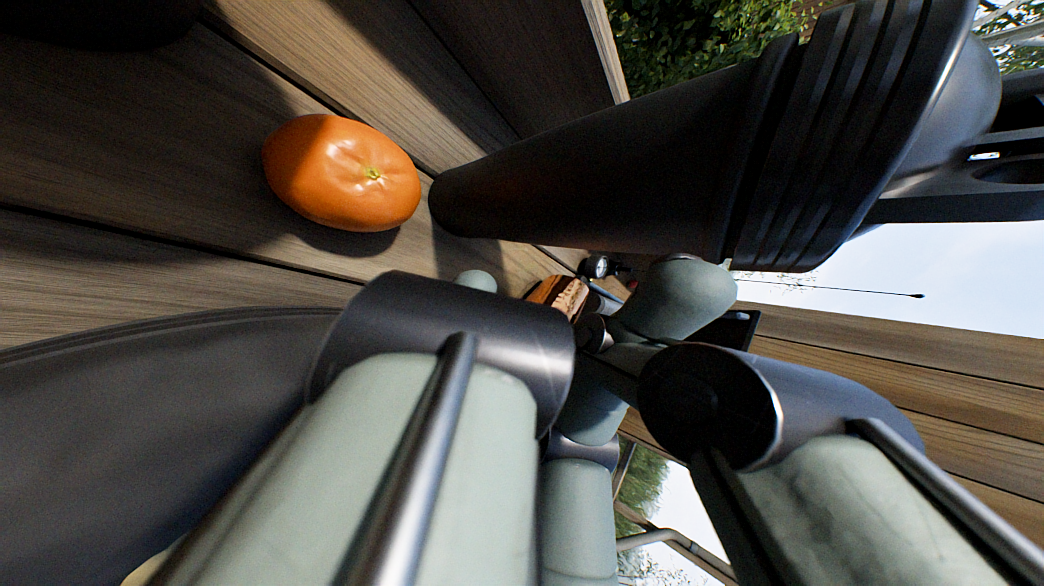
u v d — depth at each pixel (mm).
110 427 59
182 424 66
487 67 168
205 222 111
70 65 82
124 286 100
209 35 99
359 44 132
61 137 84
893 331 478
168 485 66
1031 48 7512
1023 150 57
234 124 109
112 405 61
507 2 130
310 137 94
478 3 133
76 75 83
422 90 160
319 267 145
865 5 55
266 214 124
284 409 80
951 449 408
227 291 121
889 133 50
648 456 10119
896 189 61
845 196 58
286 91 118
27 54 77
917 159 56
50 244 87
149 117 94
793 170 60
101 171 90
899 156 51
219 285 119
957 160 59
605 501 50
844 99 53
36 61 78
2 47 74
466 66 171
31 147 81
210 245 114
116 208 94
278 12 110
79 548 59
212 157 107
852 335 504
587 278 386
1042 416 377
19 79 77
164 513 68
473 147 198
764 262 82
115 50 84
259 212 122
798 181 60
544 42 144
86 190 89
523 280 293
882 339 482
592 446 57
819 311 540
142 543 68
